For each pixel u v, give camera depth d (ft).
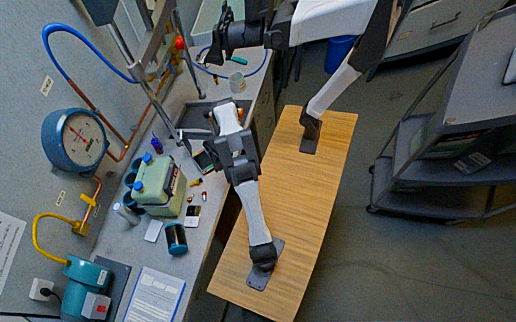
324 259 5.271
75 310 2.863
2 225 2.242
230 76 3.348
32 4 2.063
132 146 3.804
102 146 2.866
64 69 2.358
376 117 5.499
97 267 2.884
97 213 3.579
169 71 3.690
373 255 4.894
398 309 4.476
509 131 3.224
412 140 3.612
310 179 2.724
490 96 2.586
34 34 2.092
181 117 3.697
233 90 3.467
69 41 2.344
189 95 3.841
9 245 2.369
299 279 2.537
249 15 1.697
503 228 4.210
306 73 6.525
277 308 2.549
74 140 2.450
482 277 4.125
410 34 4.886
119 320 3.238
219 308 4.866
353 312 4.808
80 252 3.467
